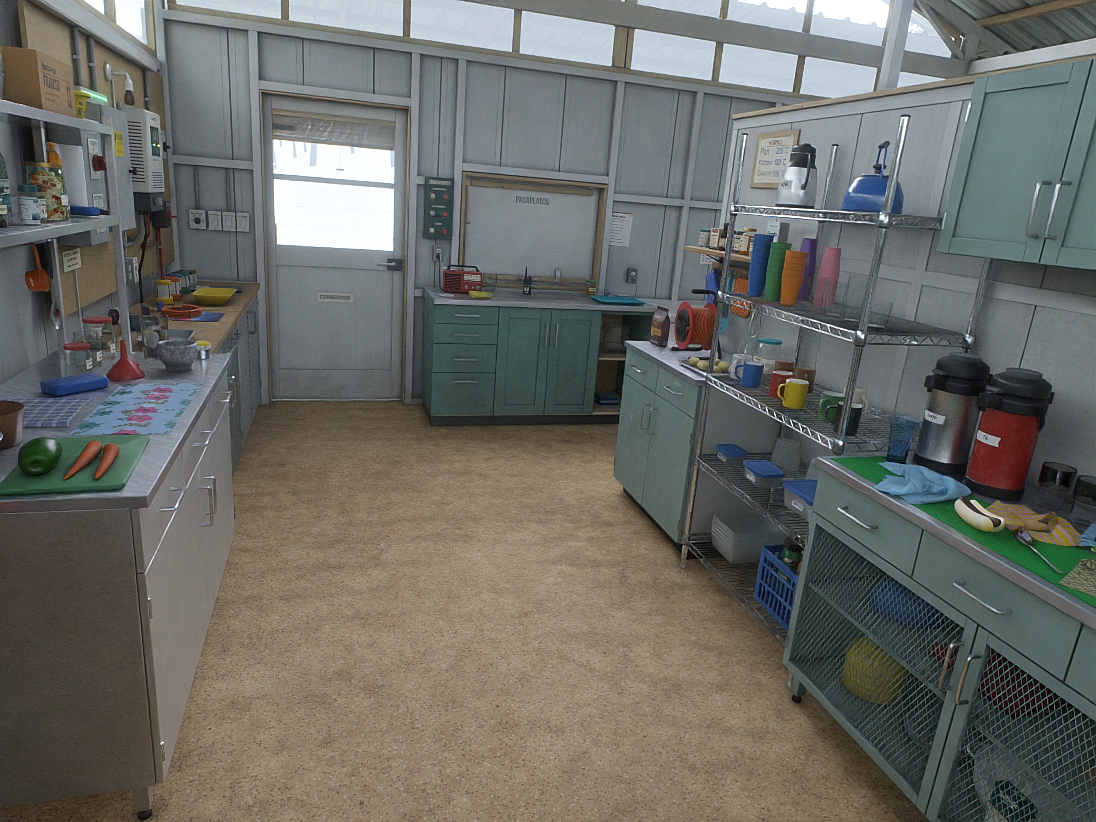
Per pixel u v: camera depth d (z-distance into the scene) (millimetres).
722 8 5321
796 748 2250
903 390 2628
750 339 3593
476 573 3127
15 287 2499
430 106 4952
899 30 2664
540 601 2951
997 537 1748
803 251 2856
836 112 2963
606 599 3007
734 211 2871
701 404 3174
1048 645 1535
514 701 2354
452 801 1949
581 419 5335
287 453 4307
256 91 4593
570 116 5235
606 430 5248
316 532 3372
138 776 1754
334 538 3329
